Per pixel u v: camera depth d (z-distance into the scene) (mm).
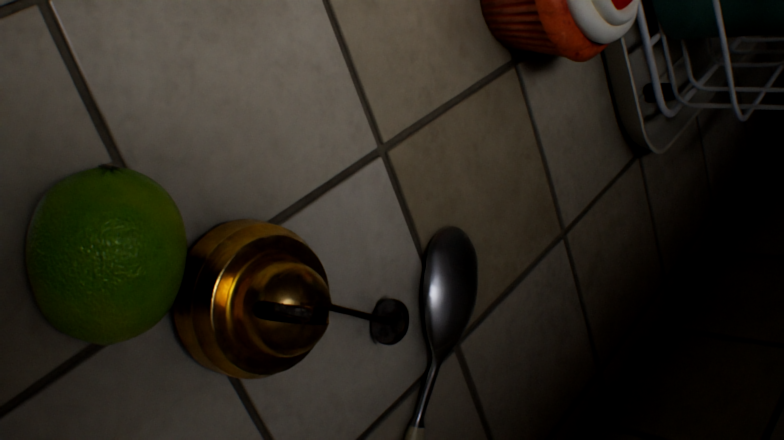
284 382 276
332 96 286
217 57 249
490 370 368
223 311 223
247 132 260
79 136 216
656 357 486
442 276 323
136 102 229
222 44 250
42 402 210
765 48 670
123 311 185
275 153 269
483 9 348
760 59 658
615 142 449
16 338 204
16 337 204
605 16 313
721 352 464
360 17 295
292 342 221
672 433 416
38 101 206
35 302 208
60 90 210
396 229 315
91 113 220
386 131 308
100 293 181
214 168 251
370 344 307
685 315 516
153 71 232
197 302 223
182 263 200
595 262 438
